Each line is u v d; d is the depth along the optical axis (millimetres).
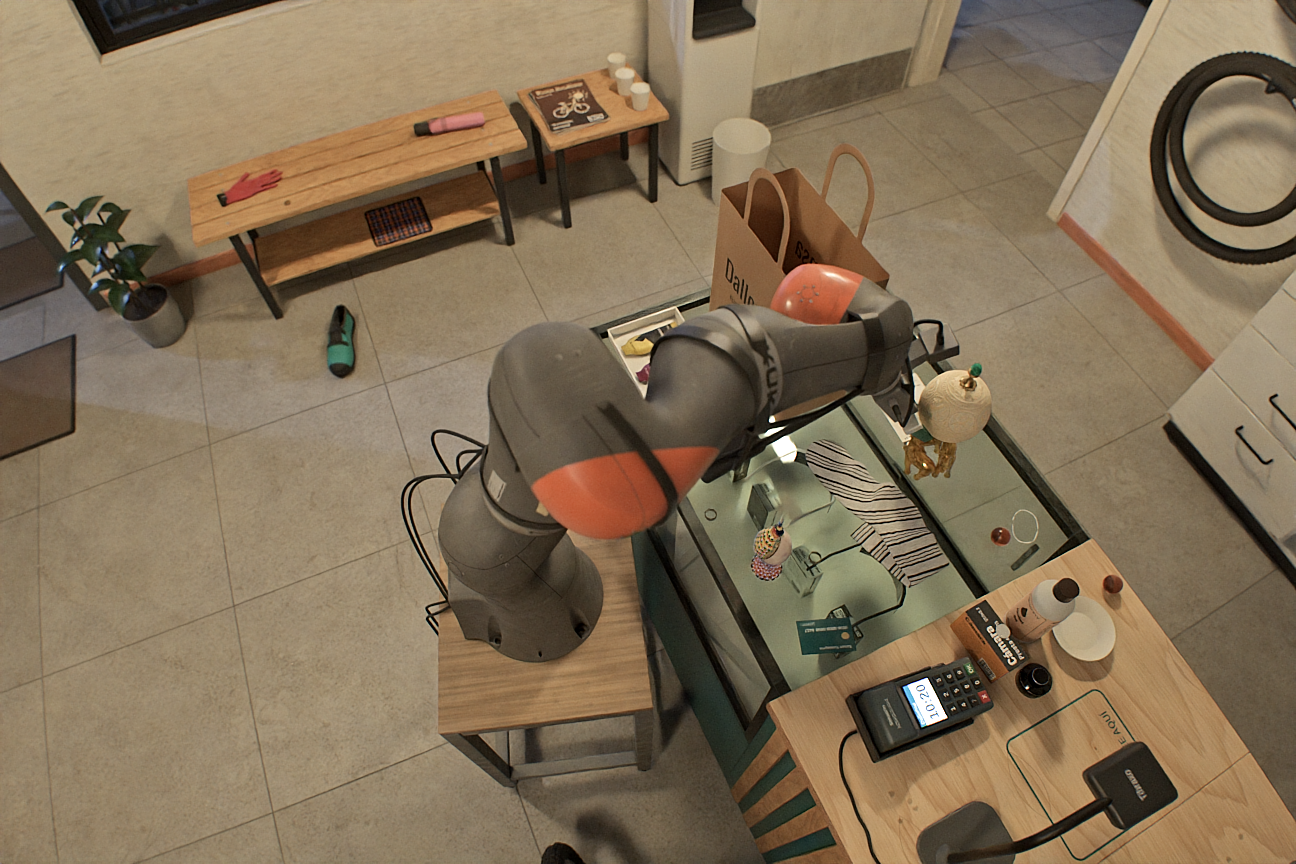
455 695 1309
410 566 2212
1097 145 2692
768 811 1442
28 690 1989
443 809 1850
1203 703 1089
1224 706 1947
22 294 2845
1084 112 3450
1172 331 2658
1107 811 754
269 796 1860
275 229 2882
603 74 2863
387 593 2167
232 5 2244
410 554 2233
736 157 2797
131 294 2611
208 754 1912
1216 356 2526
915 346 1014
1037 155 3256
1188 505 2296
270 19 2273
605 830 1825
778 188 1074
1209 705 1087
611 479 661
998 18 3924
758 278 1241
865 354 841
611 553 1454
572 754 1925
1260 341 1956
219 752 1916
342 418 2503
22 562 2210
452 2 2485
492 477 834
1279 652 2023
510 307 2768
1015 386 2557
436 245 2950
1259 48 1992
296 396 2554
